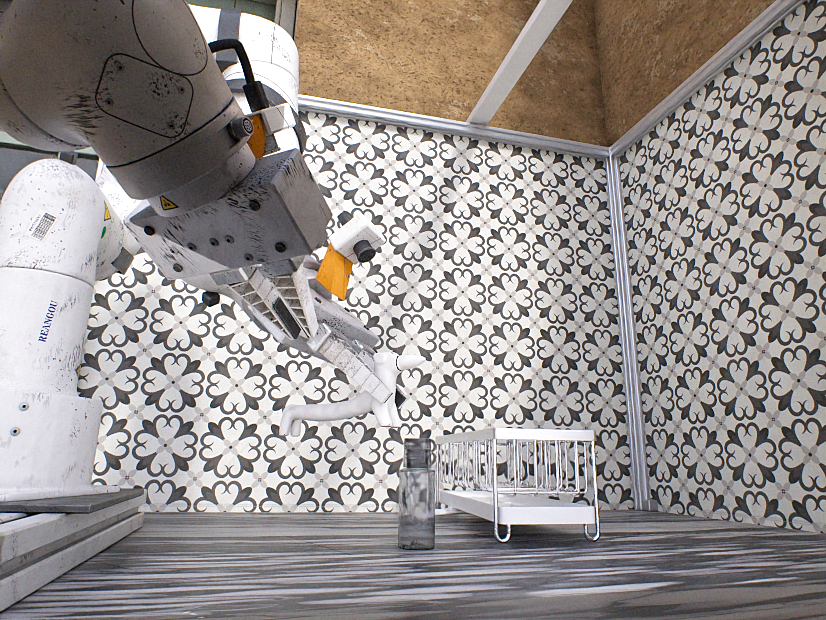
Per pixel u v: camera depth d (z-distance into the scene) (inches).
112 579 13.83
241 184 11.67
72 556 14.61
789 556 18.76
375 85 43.41
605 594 13.39
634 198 40.97
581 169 43.07
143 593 12.57
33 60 9.48
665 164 37.87
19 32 9.30
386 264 36.92
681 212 35.96
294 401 33.17
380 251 37.05
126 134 10.14
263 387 32.93
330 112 38.48
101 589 12.78
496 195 40.48
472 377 36.40
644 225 39.59
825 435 25.26
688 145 35.79
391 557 18.01
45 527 12.57
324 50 42.94
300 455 32.47
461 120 44.82
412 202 38.59
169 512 29.66
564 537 23.24
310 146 37.73
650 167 39.43
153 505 29.88
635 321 39.70
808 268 26.83
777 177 28.98
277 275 13.46
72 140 11.13
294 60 22.06
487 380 36.61
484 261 38.83
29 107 10.26
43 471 15.52
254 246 12.40
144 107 9.91
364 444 33.56
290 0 52.09
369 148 38.84
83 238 18.20
